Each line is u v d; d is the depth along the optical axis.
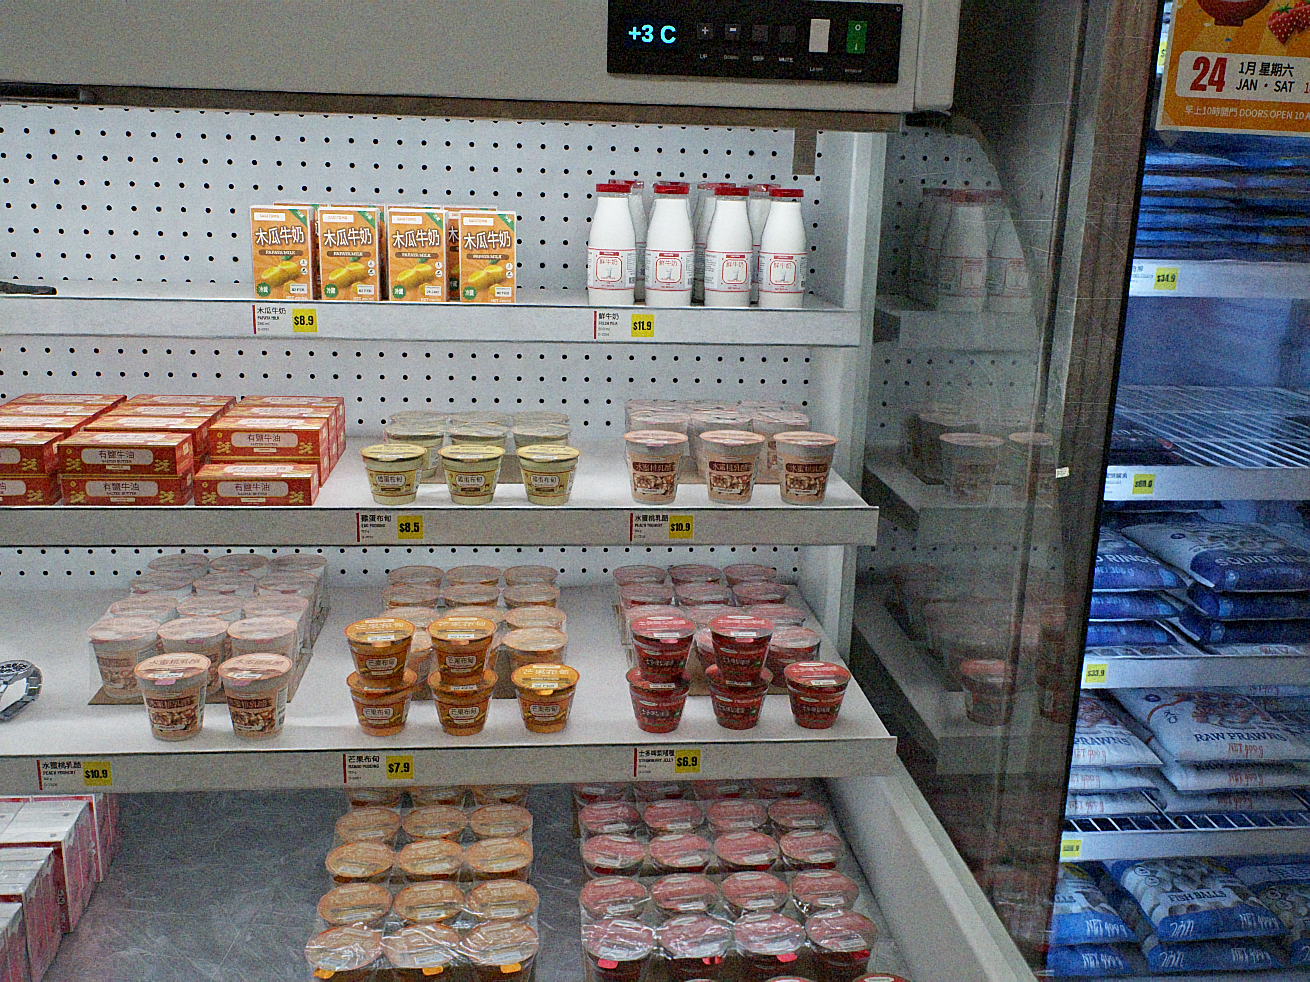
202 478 1.320
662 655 1.296
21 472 1.305
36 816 1.305
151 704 1.260
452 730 1.302
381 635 1.273
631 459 1.387
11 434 1.337
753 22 1.225
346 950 1.185
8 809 1.317
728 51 1.229
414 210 1.402
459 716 1.292
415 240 1.408
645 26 1.215
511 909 1.258
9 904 1.153
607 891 1.293
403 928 1.222
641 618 1.342
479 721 1.305
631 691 1.322
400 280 1.419
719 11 1.219
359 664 1.273
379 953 1.182
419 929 1.221
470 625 1.307
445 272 1.421
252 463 1.409
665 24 1.216
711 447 1.390
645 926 1.236
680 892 1.295
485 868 1.329
